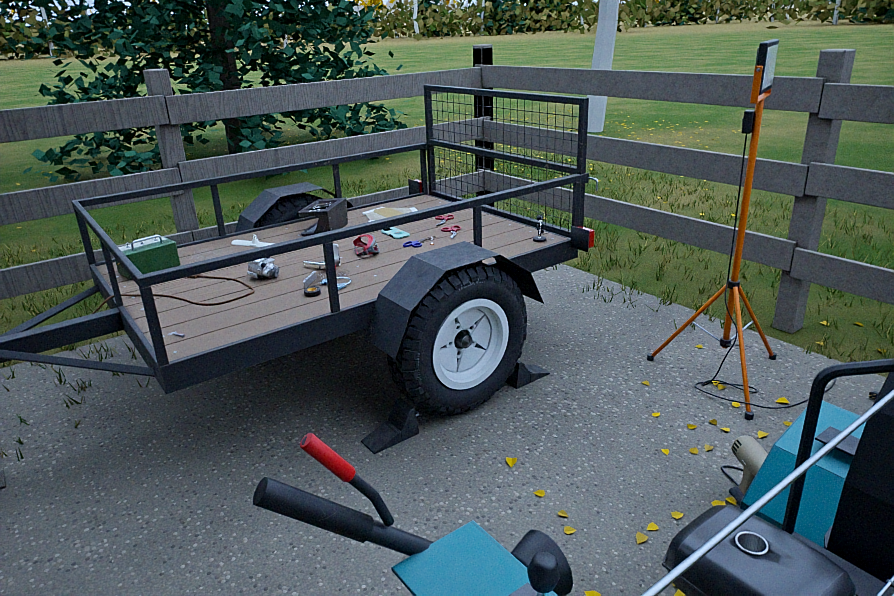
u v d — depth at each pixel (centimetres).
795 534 117.0
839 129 274.2
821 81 265.0
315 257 285.0
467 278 232.8
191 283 261.6
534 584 63.7
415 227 320.8
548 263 285.2
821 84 265.3
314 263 270.0
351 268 270.2
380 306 232.1
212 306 238.8
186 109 329.2
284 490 69.3
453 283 229.4
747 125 232.9
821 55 264.8
